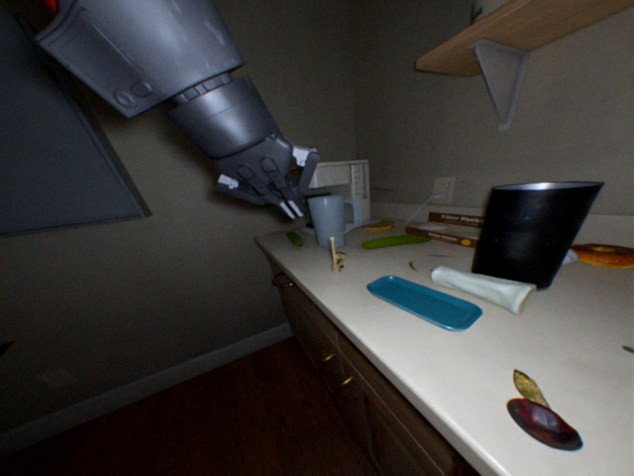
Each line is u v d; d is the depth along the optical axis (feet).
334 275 1.377
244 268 3.083
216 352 3.393
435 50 1.294
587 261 1.161
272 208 2.926
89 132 1.686
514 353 0.683
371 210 3.214
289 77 2.419
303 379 3.111
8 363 2.259
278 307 3.659
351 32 2.494
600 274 1.063
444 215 2.021
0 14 1.326
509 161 1.675
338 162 2.087
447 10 1.664
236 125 0.483
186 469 2.236
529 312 0.856
